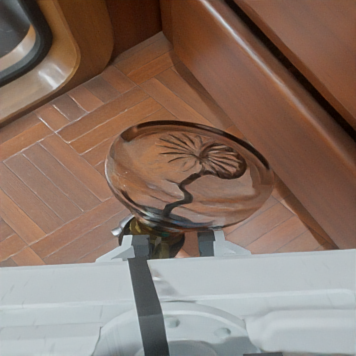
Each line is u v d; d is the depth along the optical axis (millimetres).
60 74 565
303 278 211
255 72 374
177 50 523
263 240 517
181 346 178
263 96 390
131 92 582
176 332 178
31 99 566
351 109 284
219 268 224
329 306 193
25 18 856
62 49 547
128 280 218
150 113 572
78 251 519
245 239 518
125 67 595
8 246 523
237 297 203
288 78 356
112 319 183
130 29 566
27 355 174
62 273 228
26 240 524
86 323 189
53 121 572
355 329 168
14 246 522
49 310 203
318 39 269
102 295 208
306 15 264
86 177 547
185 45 488
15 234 527
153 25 587
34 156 558
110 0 496
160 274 222
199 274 219
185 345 178
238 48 375
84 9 466
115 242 521
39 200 539
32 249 521
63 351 174
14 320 197
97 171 549
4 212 536
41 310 203
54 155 557
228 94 465
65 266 235
